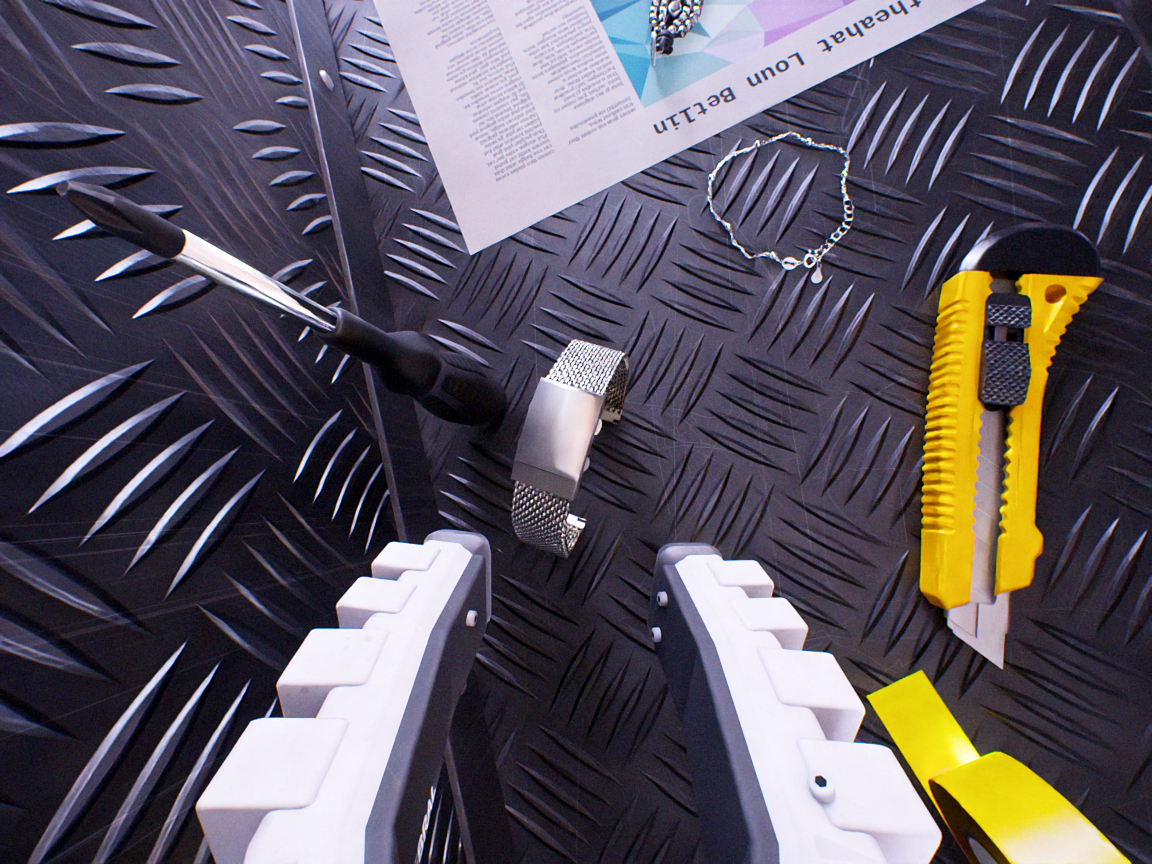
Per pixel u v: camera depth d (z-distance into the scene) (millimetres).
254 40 187
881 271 189
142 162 118
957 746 163
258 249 151
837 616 176
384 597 72
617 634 190
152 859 78
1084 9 187
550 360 211
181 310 116
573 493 140
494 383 195
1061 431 170
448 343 222
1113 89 181
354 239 212
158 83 132
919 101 194
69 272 94
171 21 144
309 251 179
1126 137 178
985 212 184
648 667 187
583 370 149
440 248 229
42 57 102
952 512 161
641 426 199
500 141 230
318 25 246
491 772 186
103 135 110
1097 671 159
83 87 109
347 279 198
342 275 198
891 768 51
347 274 199
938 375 173
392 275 233
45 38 104
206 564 103
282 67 202
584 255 214
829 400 186
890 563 175
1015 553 156
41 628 74
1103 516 164
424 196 235
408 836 51
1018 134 185
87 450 87
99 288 99
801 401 188
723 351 197
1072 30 186
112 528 88
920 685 168
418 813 55
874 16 202
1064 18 188
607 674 189
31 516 77
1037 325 164
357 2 259
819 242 195
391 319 224
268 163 171
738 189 204
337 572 141
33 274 88
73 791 72
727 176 206
